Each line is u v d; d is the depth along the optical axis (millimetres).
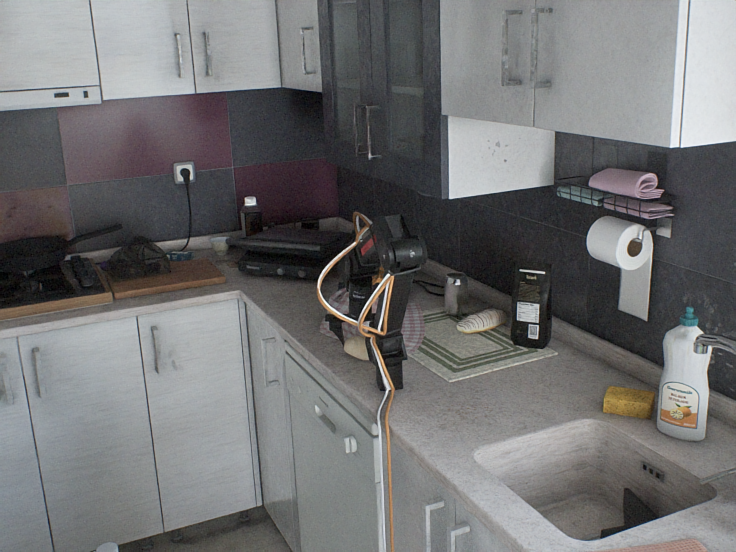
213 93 3080
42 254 2859
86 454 2599
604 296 1960
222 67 2751
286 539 2691
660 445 1580
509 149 1991
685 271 1713
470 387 1869
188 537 2900
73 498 2616
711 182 1614
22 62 2497
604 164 1888
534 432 1652
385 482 1826
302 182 3315
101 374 2557
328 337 2211
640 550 1263
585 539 1582
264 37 2786
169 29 2652
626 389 1743
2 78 2485
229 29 2731
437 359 2023
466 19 1730
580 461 1712
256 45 2781
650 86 1286
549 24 1486
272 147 3227
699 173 1638
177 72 2694
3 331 2385
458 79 1796
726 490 1420
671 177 1707
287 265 2730
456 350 2074
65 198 2951
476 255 2467
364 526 1982
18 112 2819
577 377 1896
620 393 1726
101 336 2528
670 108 1255
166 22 2642
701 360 1541
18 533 2569
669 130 1264
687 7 1216
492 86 1681
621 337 1928
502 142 1978
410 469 1690
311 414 2212
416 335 2183
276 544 2839
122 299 2612
